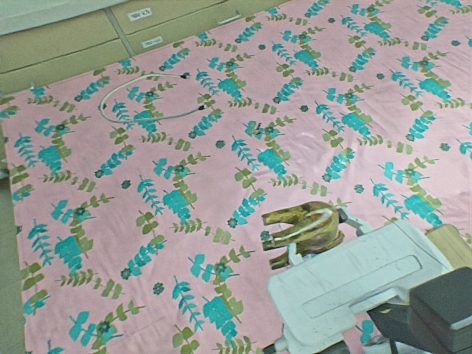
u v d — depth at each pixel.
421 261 0.244
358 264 0.251
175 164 0.665
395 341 0.199
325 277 0.248
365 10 0.872
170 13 0.814
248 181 0.644
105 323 0.530
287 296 0.243
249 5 0.928
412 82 0.753
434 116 0.707
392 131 0.691
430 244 0.249
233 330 0.520
